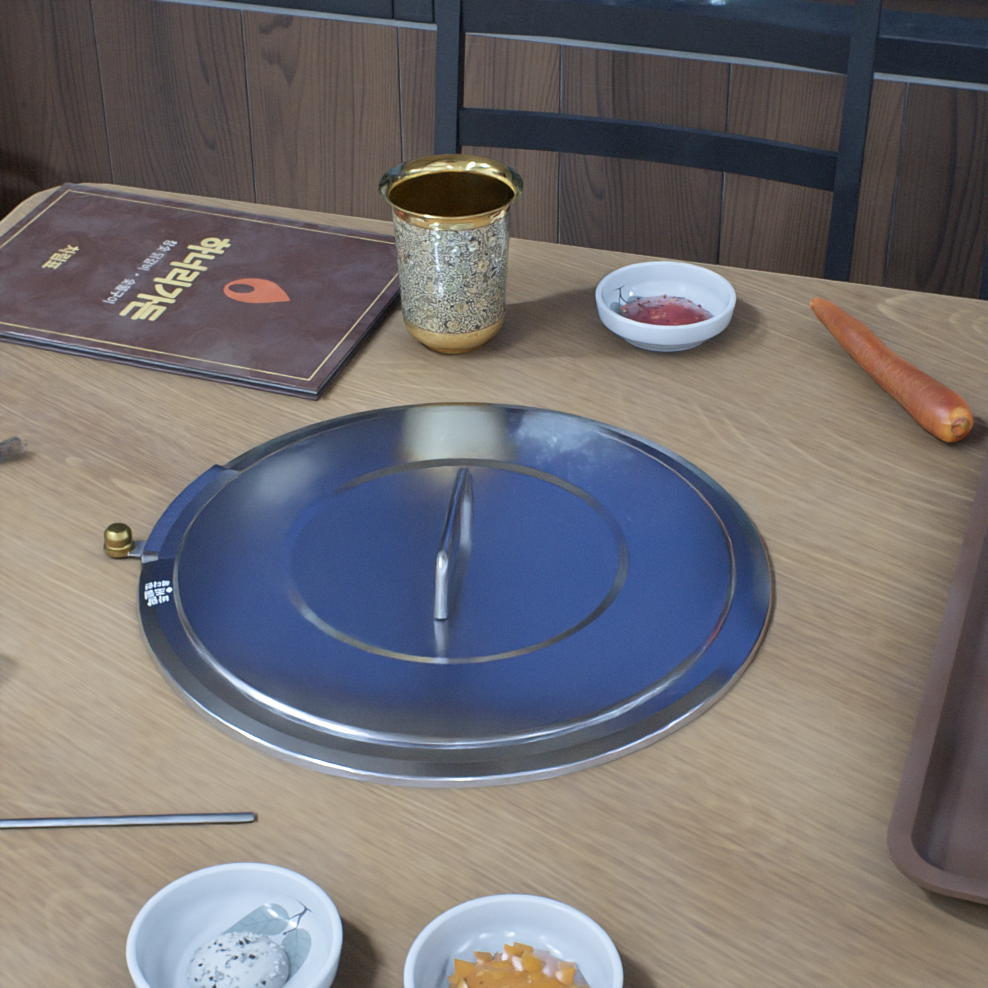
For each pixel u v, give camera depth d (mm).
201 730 1032
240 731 1024
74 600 1121
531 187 2477
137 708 1046
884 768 1006
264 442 1241
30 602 1120
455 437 1230
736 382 1306
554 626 1080
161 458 1237
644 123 1962
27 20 2551
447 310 1304
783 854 958
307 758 1007
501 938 904
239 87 2517
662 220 2451
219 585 1110
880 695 1052
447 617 1087
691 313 1355
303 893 910
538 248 1458
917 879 915
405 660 1055
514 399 1290
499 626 1081
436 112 1989
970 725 1028
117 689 1059
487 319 1318
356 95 2476
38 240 1452
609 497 1177
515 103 2421
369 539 1146
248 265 1420
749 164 1942
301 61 2472
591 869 950
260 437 1255
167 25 2498
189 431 1261
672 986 892
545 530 1152
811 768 1007
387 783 998
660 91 2359
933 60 2265
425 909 930
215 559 1130
